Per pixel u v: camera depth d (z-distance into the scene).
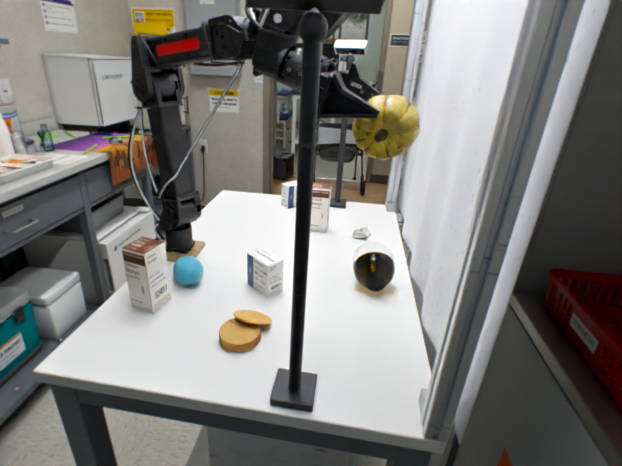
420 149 0.903
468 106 0.569
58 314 1.651
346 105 0.505
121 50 2.674
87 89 2.040
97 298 1.835
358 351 0.617
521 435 0.655
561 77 0.324
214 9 2.518
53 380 0.557
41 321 1.626
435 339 0.629
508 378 0.722
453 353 0.417
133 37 0.684
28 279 1.691
